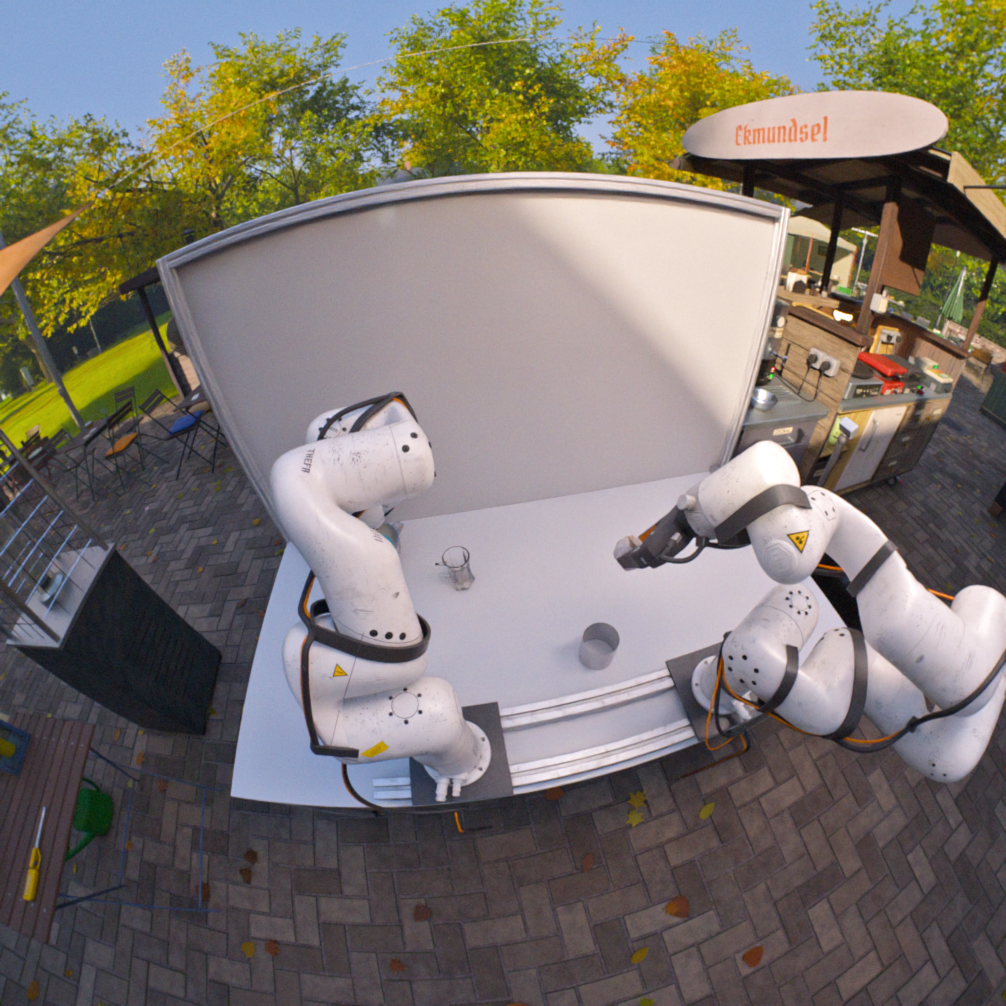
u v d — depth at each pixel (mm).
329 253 607
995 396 2950
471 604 858
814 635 690
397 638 326
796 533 299
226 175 16134
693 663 654
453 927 671
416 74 12152
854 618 841
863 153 643
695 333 862
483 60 11085
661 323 833
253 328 658
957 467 2257
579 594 864
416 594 884
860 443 1593
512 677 711
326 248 599
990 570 1338
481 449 982
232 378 713
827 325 1263
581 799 1030
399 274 668
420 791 497
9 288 3334
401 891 764
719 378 963
